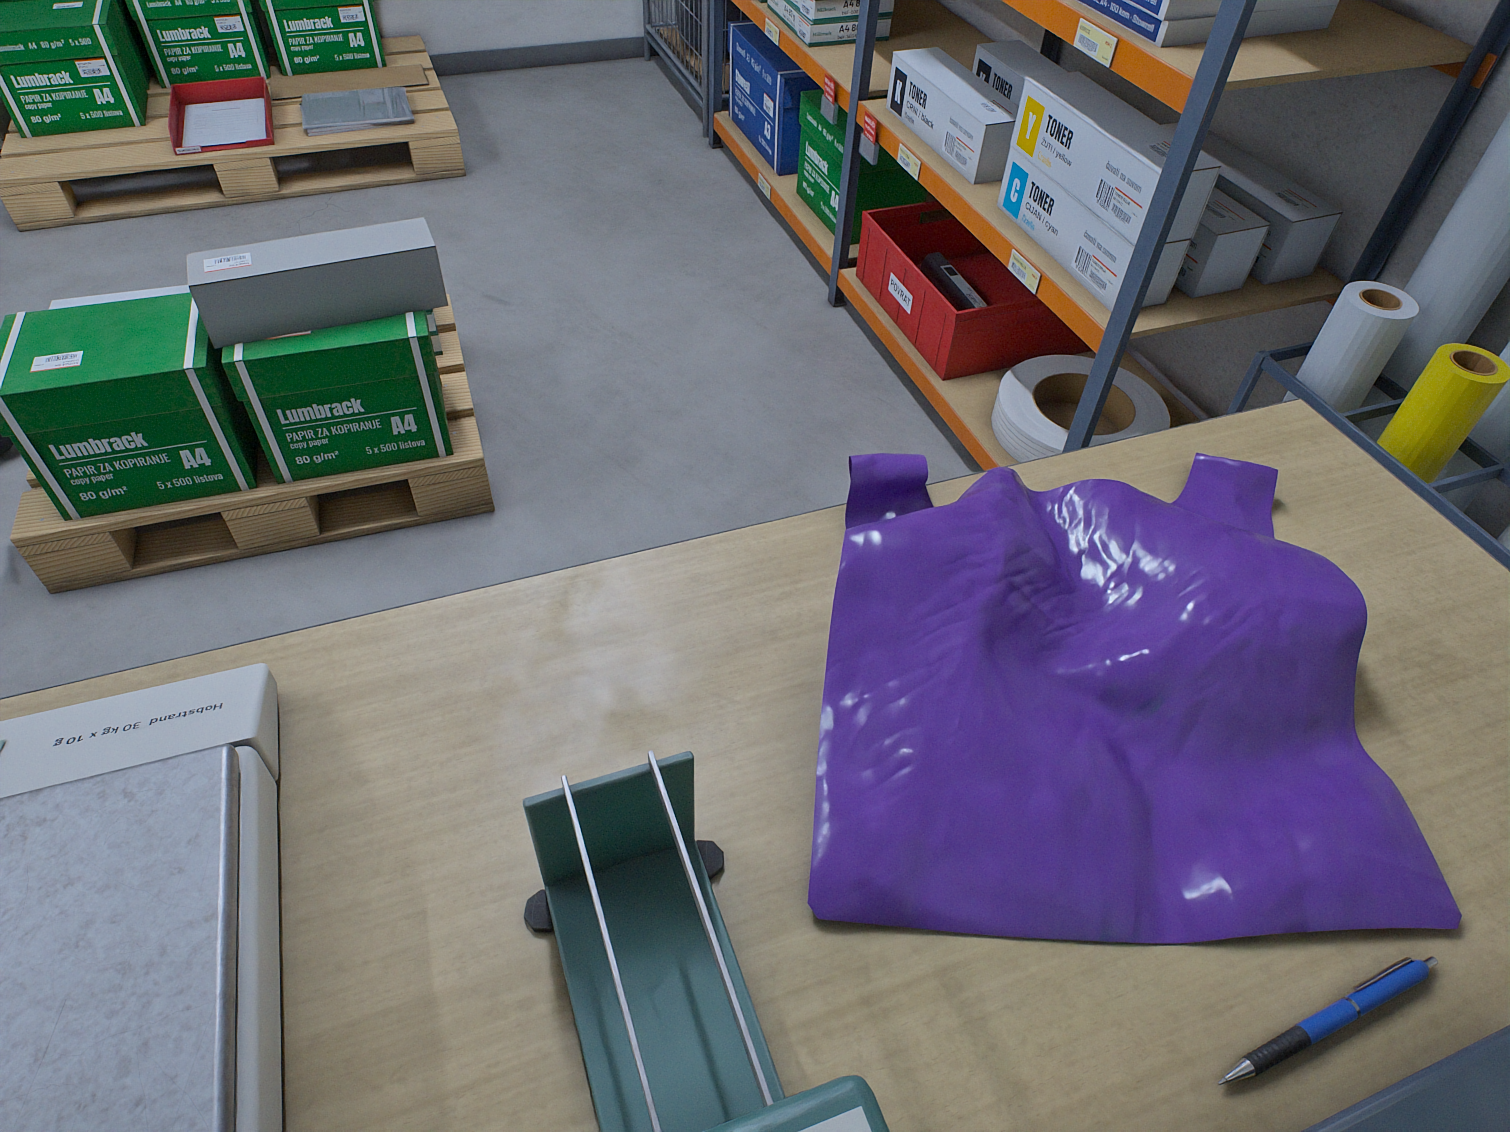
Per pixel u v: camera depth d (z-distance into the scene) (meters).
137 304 1.671
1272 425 0.789
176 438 1.640
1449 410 1.283
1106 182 1.515
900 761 0.522
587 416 2.164
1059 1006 0.467
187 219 2.704
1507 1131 0.400
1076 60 2.185
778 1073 0.442
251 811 0.471
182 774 0.463
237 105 2.872
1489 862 0.527
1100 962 0.482
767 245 2.718
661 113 3.313
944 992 0.470
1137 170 1.448
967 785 0.515
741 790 0.542
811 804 0.537
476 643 0.606
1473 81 1.396
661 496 1.993
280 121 2.828
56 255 2.550
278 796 0.529
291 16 2.947
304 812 0.523
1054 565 0.621
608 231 2.741
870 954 0.481
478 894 0.495
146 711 0.524
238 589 1.780
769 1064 0.434
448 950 0.475
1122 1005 0.468
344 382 1.658
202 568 1.813
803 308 2.501
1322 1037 0.455
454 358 2.054
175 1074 0.374
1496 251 1.317
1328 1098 0.443
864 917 0.487
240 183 2.735
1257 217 1.568
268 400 1.645
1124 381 2.015
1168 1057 0.453
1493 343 1.470
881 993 0.468
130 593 1.765
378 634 0.608
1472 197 1.311
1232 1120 0.435
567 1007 0.459
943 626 0.561
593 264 2.614
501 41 3.466
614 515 1.949
